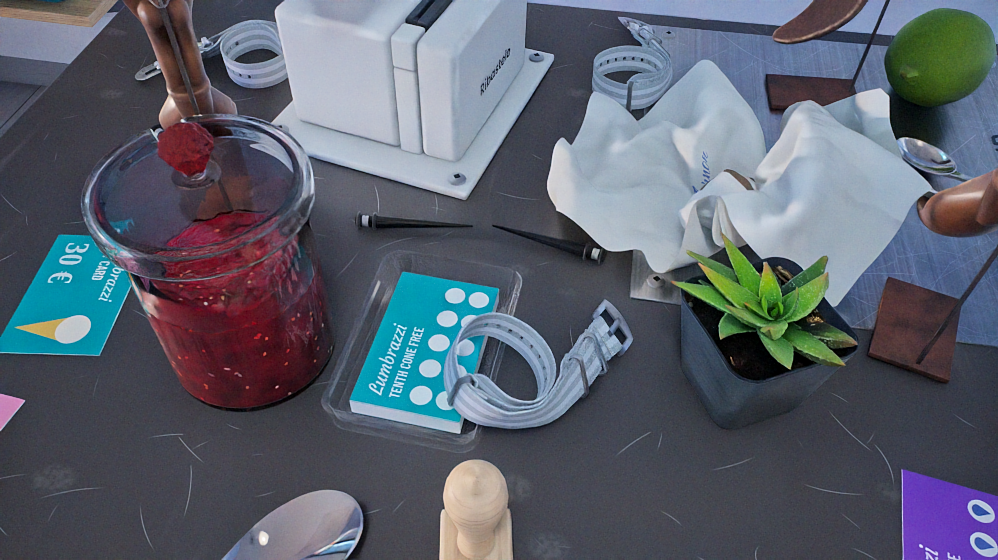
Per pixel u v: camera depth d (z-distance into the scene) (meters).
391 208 0.489
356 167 0.509
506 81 0.550
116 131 0.536
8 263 0.455
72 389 0.398
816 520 0.356
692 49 0.608
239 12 0.639
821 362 0.338
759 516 0.357
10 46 2.058
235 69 0.563
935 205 0.370
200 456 0.374
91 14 1.623
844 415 0.393
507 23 0.516
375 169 0.505
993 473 0.373
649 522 0.354
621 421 0.389
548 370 0.376
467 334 0.383
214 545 0.346
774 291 0.366
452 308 0.417
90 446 0.377
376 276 0.451
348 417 0.389
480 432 0.384
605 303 0.416
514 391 0.400
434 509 0.357
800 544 0.349
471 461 0.297
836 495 0.364
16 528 0.350
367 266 0.456
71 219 0.479
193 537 0.348
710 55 0.602
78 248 0.462
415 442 0.380
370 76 0.482
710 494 0.364
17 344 0.416
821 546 0.348
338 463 0.372
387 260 0.459
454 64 0.453
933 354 0.411
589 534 0.350
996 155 0.525
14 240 0.467
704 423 0.389
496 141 0.524
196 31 0.619
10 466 0.370
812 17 0.516
